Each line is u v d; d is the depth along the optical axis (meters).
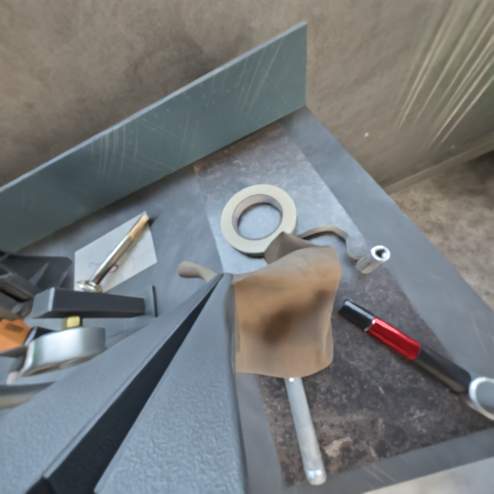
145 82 0.382
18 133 0.385
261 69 0.301
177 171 0.406
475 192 1.044
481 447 0.161
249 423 0.208
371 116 0.650
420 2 0.420
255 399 0.215
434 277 0.214
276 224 0.293
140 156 0.356
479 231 0.970
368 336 0.209
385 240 0.243
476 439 0.163
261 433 0.202
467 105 0.766
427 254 0.225
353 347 0.209
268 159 0.349
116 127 0.304
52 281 0.244
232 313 0.081
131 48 0.337
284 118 0.380
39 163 0.442
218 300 0.066
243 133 0.385
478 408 0.156
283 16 0.366
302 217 0.286
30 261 0.227
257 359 0.227
